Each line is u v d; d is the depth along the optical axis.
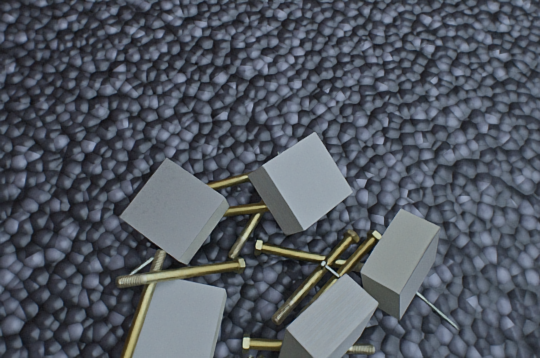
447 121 0.638
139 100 0.638
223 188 0.565
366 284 0.479
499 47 0.695
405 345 0.516
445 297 0.539
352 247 0.560
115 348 0.506
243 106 0.639
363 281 0.477
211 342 0.462
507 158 0.617
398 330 0.522
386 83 0.662
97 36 0.682
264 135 0.621
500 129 0.635
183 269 0.485
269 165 0.497
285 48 0.682
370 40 0.693
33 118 0.622
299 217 0.496
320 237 0.564
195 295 0.480
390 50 0.686
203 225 0.497
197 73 0.659
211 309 0.475
